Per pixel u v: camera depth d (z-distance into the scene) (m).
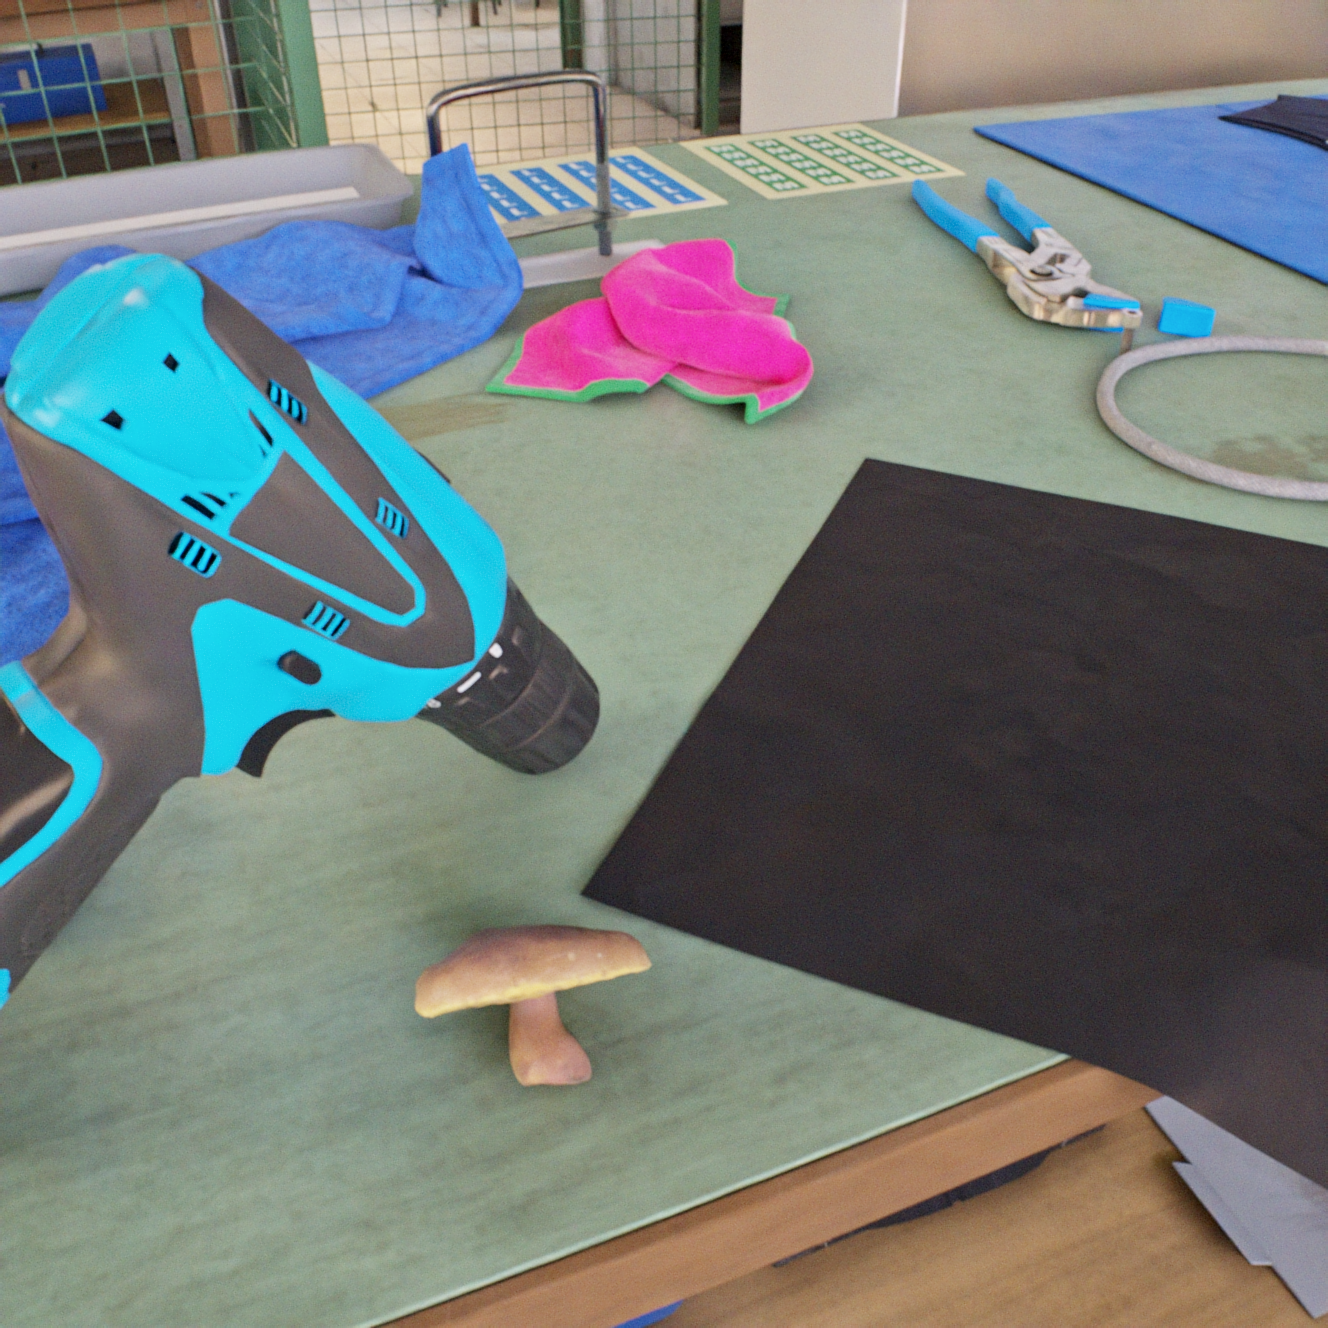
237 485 0.253
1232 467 0.538
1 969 0.273
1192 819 0.363
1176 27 1.465
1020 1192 0.844
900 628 0.443
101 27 1.698
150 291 0.239
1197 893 0.341
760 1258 0.286
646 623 0.449
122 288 0.243
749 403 0.562
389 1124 0.288
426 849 0.360
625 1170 0.279
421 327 0.663
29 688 0.270
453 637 0.308
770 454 0.550
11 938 0.268
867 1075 0.298
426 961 0.327
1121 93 1.500
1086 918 0.335
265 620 0.276
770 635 0.440
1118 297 0.664
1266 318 0.675
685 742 0.395
